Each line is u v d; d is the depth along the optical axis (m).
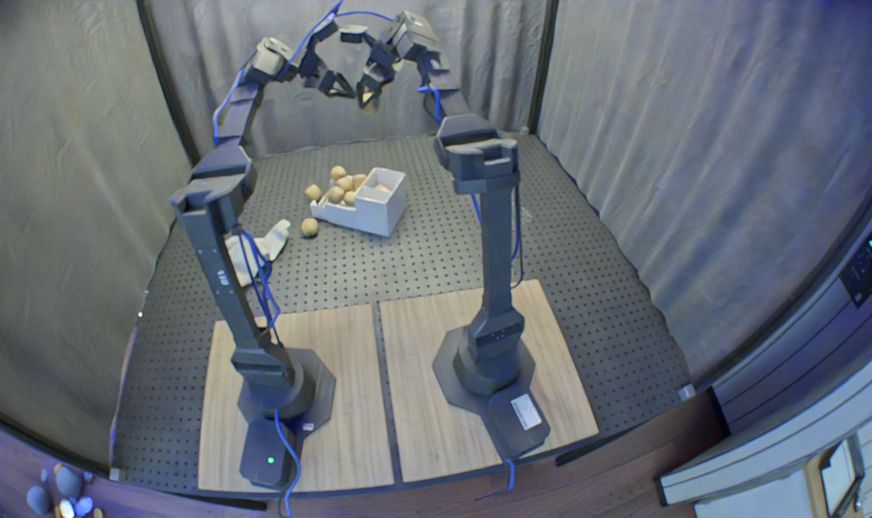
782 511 0.502
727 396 1.270
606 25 0.733
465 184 0.444
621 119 0.803
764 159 0.390
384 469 0.558
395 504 1.249
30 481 0.961
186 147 1.105
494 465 0.570
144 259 0.837
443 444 0.587
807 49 0.208
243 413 0.609
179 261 0.910
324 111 1.168
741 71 0.384
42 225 0.438
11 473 0.927
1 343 0.297
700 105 0.517
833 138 0.218
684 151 0.601
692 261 0.633
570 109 1.063
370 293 0.830
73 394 0.471
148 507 1.111
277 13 0.868
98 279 0.626
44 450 0.319
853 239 0.201
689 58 0.505
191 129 1.089
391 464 0.576
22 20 0.243
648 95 0.674
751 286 0.468
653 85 0.642
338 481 0.542
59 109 0.448
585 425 0.591
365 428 0.609
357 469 0.557
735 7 0.324
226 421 0.604
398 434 0.601
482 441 0.588
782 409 0.780
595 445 0.999
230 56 0.931
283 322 0.760
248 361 0.519
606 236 0.948
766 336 0.400
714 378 0.535
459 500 1.253
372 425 0.612
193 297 0.824
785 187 0.352
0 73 0.241
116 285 0.696
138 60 0.749
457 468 0.557
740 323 0.499
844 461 0.377
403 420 0.619
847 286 0.551
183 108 1.018
